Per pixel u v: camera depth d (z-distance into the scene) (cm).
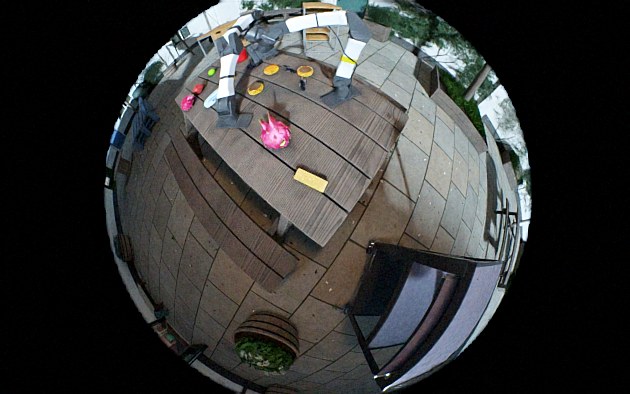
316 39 169.0
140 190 119.7
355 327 71.8
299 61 66.1
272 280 74.5
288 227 82.6
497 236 125.7
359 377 82.3
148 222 113.1
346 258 121.1
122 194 111.3
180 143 86.5
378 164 56.1
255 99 60.0
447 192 134.0
